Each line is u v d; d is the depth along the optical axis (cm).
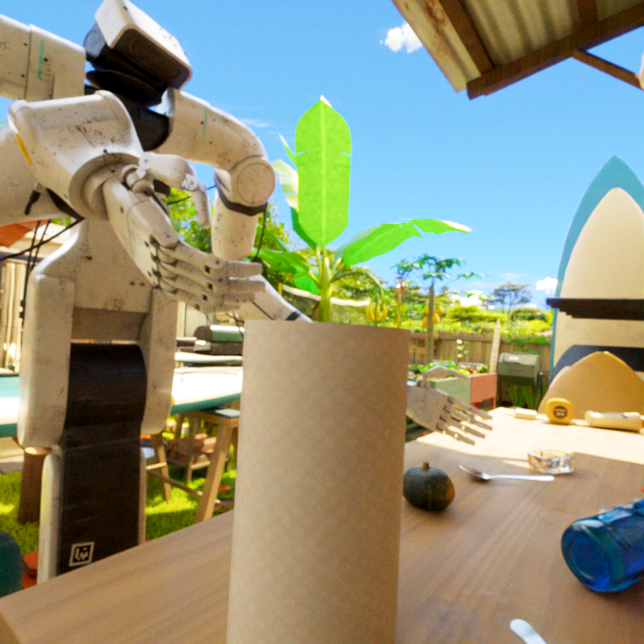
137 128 62.0
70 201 37.8
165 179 34.3
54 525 57.4
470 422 81.6
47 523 57.7
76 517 58.5
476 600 36.3
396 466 27.4
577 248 225.8
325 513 24.7
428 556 43.3
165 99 68.0
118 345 67.3
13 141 42.3
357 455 25.2
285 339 25.5
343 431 24.9
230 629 28.0
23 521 221.4
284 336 25.6
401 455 28.2
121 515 62.2
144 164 35.1
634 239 210.0
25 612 31.8
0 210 43.8
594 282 217.7
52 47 53.8
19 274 626.1
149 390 65.1
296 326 25.3
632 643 31.9
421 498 53.5
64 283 57.3
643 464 84.0
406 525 50.3
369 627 25.7
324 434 24.8
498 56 157.0
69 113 38.4
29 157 38.7
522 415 129.3
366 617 25.6
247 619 26.2
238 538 27.6
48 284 55.9
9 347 628.0
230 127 71.0
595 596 37.8
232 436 201.1
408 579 38.9
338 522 24.8
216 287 35.5
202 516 184.9
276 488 25.4
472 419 81.7
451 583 38.6
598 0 134.1
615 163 234.8
